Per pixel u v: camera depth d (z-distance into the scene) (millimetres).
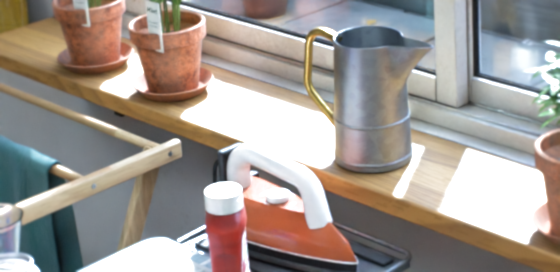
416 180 2043
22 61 2630
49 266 2326
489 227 1893
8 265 1666
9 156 2289
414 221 1984
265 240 1996
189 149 2679
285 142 2200
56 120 3000
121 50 2614
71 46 2534
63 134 2998
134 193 2279
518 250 1855
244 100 2373
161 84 2384
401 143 2072
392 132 2056
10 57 2656
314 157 2141
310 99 2357
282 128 2252
